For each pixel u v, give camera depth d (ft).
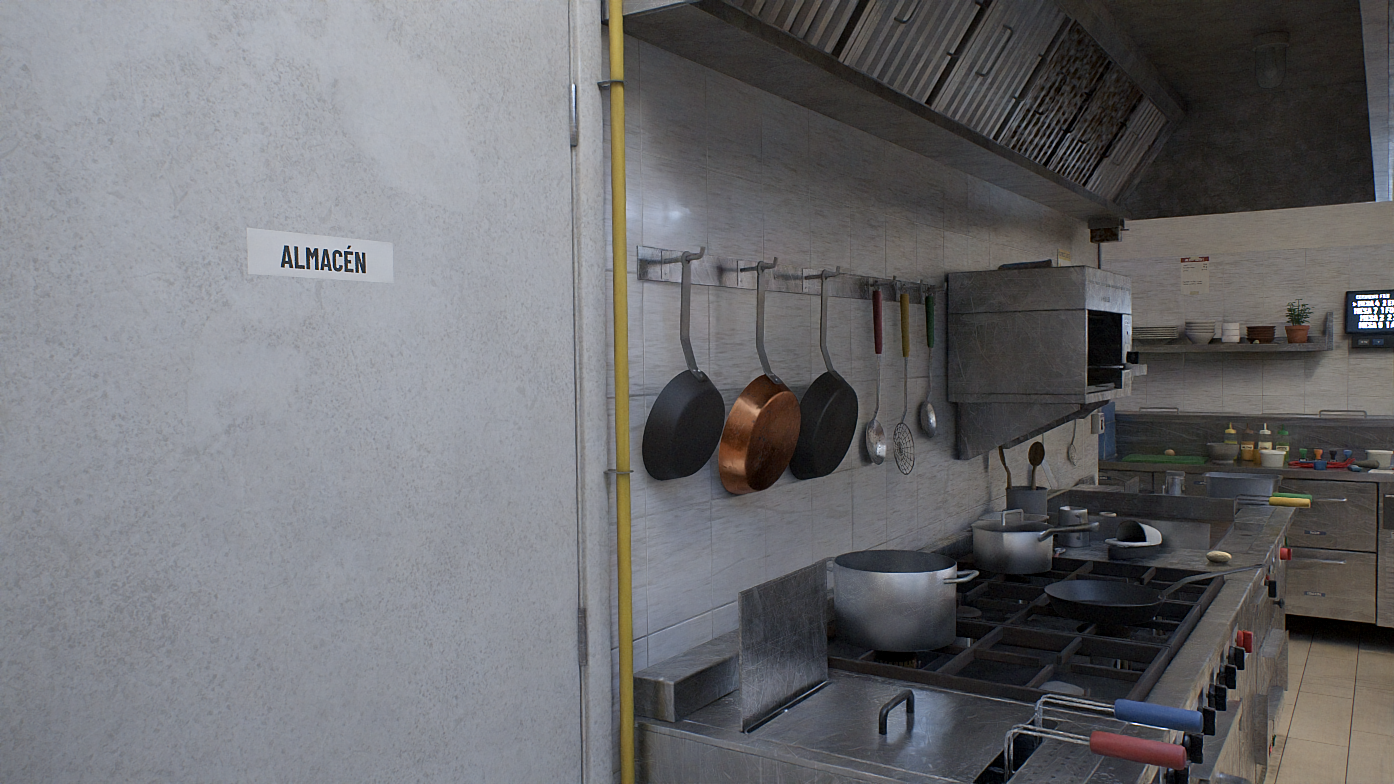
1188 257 19.827
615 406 5.333
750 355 6.675
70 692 3.246
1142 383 20.367
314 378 3.971
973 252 10.233
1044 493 10.369
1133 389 20.462
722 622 6.429
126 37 3.366
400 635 4.332
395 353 4.293
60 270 3.207
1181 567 9.123
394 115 4.275
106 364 3.325
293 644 3.907
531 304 4.971
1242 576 8.733
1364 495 16.352
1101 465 18.491
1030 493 10.320
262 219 3.780
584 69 5.208
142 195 3.415
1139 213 13.795
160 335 3.471
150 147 3.436
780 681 5.634
